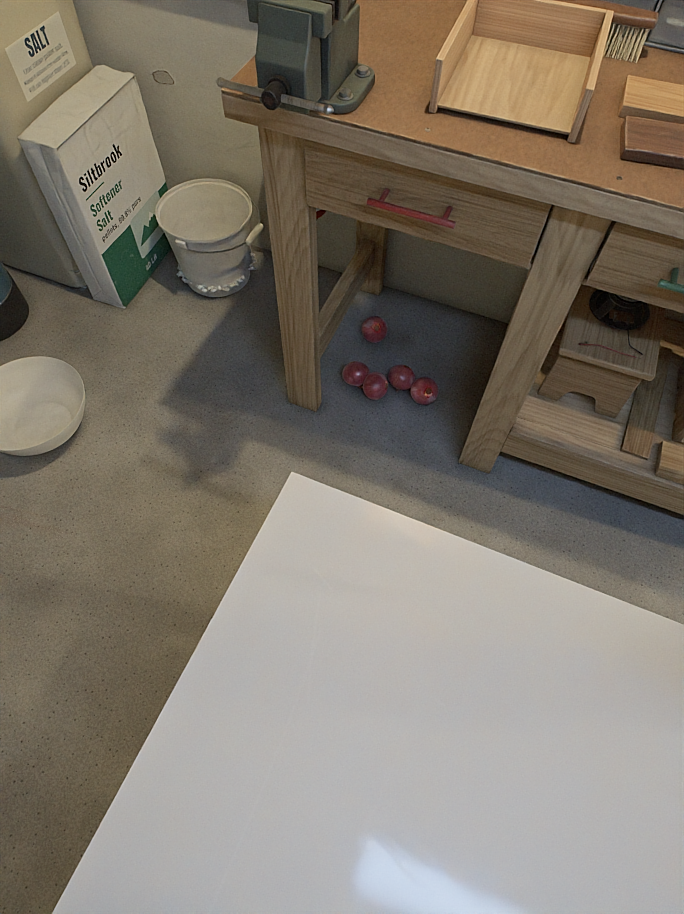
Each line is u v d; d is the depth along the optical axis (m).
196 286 1.842
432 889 0.491
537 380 1.455
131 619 1.363
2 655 1.317
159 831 0.508
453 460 1.595
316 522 0.658
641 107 0.867
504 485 1.559
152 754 0.538
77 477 1.548
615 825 0.516
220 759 0.537
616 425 1.391
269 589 0.618
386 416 1.664
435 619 0.605
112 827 0.509
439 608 0.611
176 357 1.760
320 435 1.628
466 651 0.590
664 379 1.453
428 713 0.560
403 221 1.013
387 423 1.652
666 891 0.493
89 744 1.229
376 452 1.604
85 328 1.812
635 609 0.614
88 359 1.750
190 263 1.755
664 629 0.604
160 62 1.589
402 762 0.538
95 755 1.219
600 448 1.358
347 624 0.601
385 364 1.760
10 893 1.100
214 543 1.461
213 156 1.775
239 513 1.504
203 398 1.685
